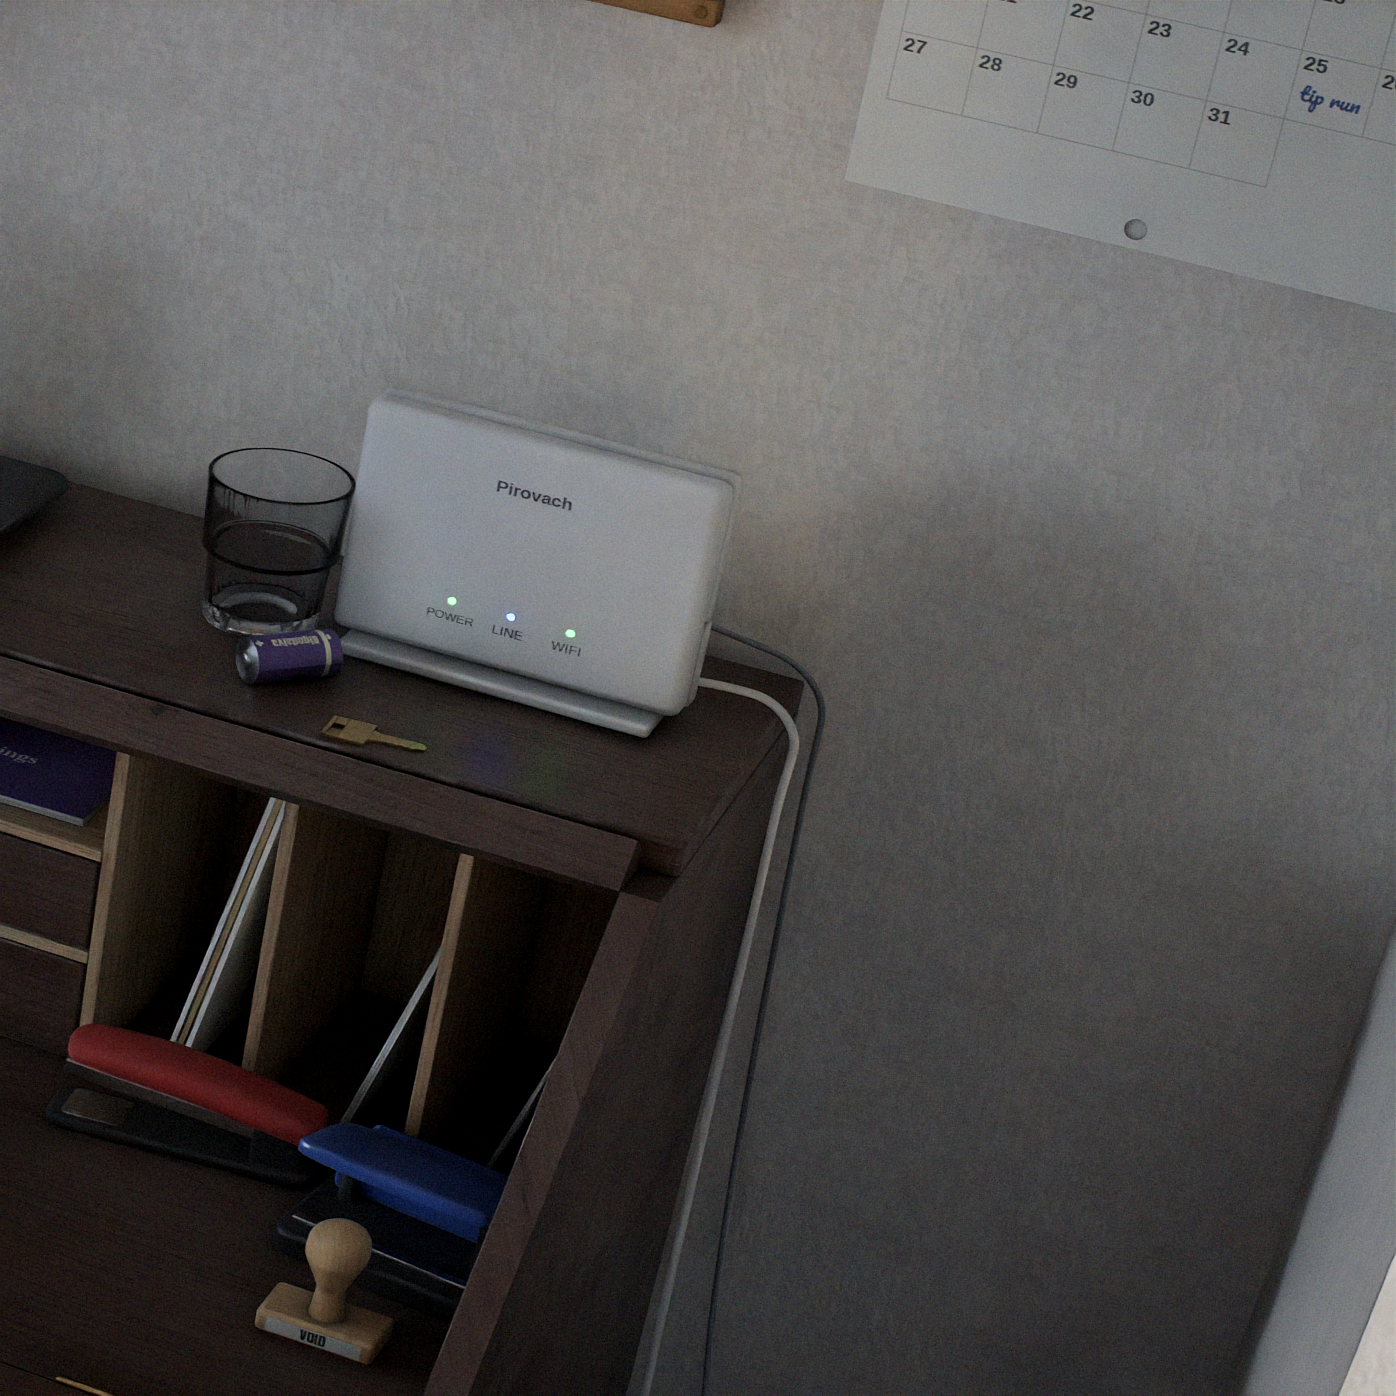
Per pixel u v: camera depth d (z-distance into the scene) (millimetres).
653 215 1774
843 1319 1985
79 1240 1690
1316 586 1717
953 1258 1942
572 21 1751
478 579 1724
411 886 1923
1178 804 1788
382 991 1957
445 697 1727
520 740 1692
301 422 1894
